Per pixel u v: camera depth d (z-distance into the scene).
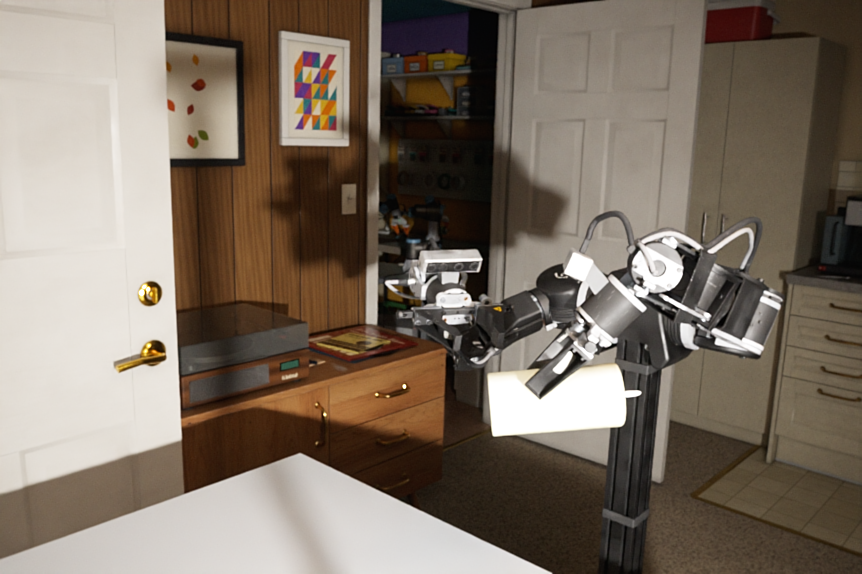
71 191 1.505
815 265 3.522
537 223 3.444
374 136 2.848
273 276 2.623
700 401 3.791
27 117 1.420
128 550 1.139
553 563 2.580
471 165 5.187
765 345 3.526
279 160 2.566
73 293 1.538
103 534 1.183
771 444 3.425
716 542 2.738
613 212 0.826
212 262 2.437
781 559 2.629
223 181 2.420
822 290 3.188
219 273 2.463
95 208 1.548
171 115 2.241
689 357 3.803
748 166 3.476
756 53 3.384
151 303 1.667
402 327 4.519
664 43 2.931
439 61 5.055
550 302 1.335
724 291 0.886
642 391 1.262
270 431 2.144
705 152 3.611
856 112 3.513
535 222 3.450
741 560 2.619
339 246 2.823
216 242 2.436
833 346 3.185
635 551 1.335
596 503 3.024
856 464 3.236
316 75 2.607
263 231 2.563
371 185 2.876
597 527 2.832
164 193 1.658
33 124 1.430
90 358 1.586
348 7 2.678
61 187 1.489
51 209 1.481
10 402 1.473
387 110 5.522
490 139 5.074
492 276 3.711
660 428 3.157
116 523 1.218
